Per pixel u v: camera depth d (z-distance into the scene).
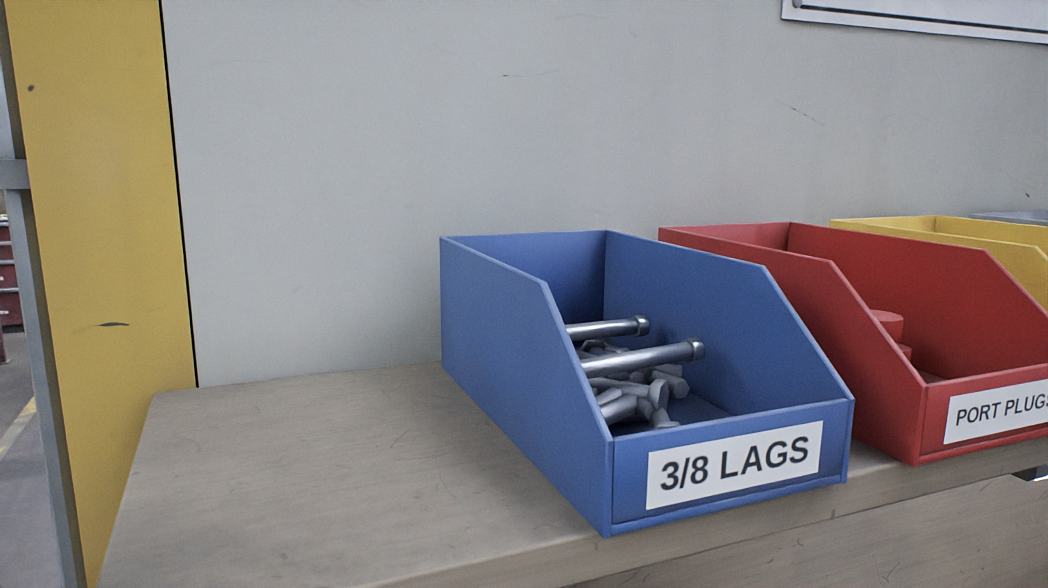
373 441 0.299
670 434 0.229
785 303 0.285
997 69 0.546
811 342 0.274
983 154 0.559
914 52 0.510
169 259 0.349
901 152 0.525
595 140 0.426
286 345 0.380
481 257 0.318
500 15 0.388
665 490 0.232
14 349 5.433
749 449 0.243
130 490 0.256
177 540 0.224
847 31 0.482
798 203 0.497
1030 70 0.560
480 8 0.383
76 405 0.347
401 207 0.389
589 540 0.231
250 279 0.366
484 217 0.409
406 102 0.378
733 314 0.315
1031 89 0.565
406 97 0.378
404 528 0.232
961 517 0.609
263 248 0.365
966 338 0.362
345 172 0.374
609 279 0.419
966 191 0.560
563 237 0.408
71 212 0.330
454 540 0.225
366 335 0.396
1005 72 0.550
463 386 0.360
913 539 0.589
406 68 0.375
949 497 0.596
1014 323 0.339
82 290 0.338
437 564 0.213
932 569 0.608
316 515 0.240
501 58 0.393
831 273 0.310
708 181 0.464
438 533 0.229
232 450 0.289
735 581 0.518
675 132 0.446
